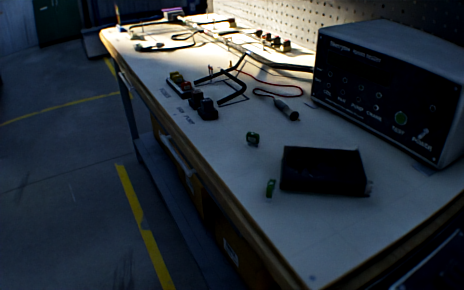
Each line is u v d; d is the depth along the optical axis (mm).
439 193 557
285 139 720
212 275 1210
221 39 1310
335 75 770
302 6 1264
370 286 414
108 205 1825
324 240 478
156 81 1033
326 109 842
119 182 1998
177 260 1503
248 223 535
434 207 528
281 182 564
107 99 3057
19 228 1648
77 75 3651
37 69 3961
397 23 833
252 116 818
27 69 4016
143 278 1422
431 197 549
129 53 1298
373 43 660
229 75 963
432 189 567
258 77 1048
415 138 624
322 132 743
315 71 829
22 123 2703
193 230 1399
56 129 2587
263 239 500
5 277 1352
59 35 4935
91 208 1805
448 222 530
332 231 493
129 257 1520
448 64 562
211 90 965
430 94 566
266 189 577
